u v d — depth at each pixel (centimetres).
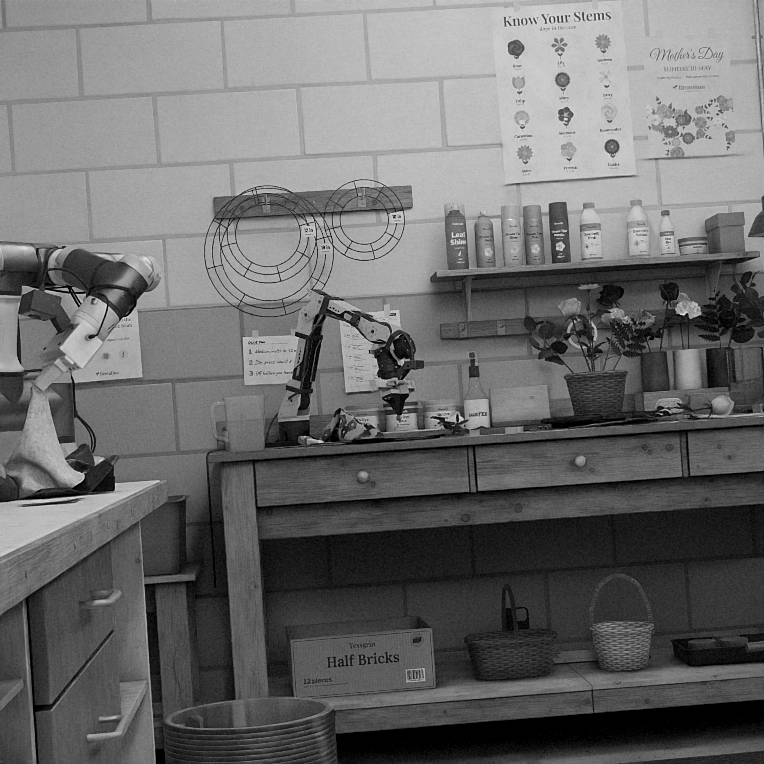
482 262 507.4
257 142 514.7
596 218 507.8
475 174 518.7
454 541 515.5
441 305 517.1
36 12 511.3
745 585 521.1
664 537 519.8
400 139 517.5
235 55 515.0
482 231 507.3
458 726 506.3
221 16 514.9
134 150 512.3
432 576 514.9
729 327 506.1
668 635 519.1
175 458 510.8
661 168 522.4
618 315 477.0
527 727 497.3
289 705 399.0
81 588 196.0
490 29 520.2
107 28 512.6
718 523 521.0
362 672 457.6
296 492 440.5
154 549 468.1
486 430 447.6
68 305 509.4
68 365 252.2
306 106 515.9
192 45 514.1
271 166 514.8
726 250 504.6
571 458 445.4
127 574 299.2
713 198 523.2
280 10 516.1
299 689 455.8
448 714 446.1
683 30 524.0
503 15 520.1
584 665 482.1
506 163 518.5
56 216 510.2
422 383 516.2
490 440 441.5
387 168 517.0
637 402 510.0
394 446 439.9
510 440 441.8
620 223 521.3
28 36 511.1
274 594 511.7
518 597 516.4
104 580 220.9
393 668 458.5
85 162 511.2
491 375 517.5
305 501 440.6
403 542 514.5
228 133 514.2
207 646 510.0
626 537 519.1
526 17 520.5
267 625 504.5
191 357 511.8
